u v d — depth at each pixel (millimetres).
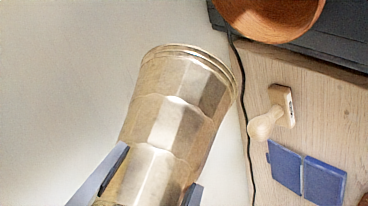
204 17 396
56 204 337
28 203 310
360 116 332
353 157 375
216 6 287
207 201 566
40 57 270
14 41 247
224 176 575
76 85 306
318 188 447
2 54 243
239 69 450
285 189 543
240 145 574
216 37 425
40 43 265
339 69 344
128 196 167
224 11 288
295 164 460
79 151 336
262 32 277
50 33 268
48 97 289
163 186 174
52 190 327
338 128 369
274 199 595
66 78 296
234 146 560
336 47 275
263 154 532
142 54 350
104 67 322
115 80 337
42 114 290
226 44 445
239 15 289
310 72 354
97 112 336
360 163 370
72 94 307
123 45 328
